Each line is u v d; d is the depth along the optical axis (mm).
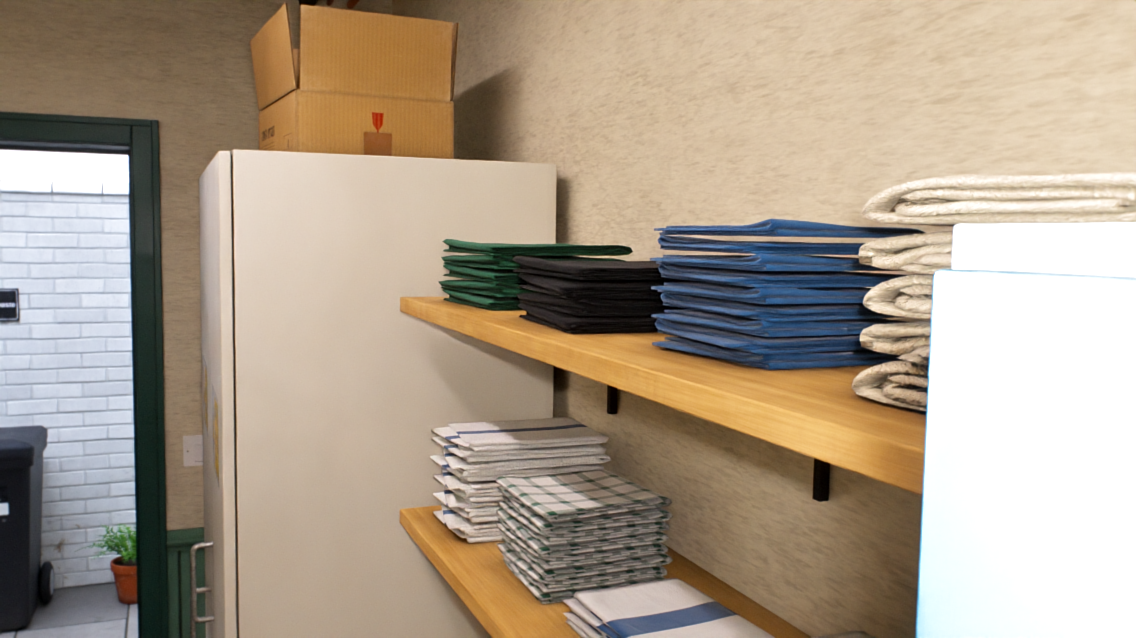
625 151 1413
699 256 799
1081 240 154
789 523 1056
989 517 155
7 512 4300
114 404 4960
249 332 1419
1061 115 728
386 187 1477
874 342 588
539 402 1602
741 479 1143
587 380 1555
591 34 1517
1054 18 733
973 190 513
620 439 1446
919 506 873
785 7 1047
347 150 1654
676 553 1279
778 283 717
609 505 1113
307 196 1434
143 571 2659
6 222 4710
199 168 2648
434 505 1548
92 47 2525
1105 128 695
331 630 1502
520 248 1235
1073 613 141
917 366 556
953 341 161
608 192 1469
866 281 741
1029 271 164
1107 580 135
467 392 1553
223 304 1404
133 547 4736
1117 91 685
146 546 2657
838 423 510
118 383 4959
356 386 1485
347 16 1625
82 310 4867
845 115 958
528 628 1029
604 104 1477
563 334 939
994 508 154
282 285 1431
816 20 998
